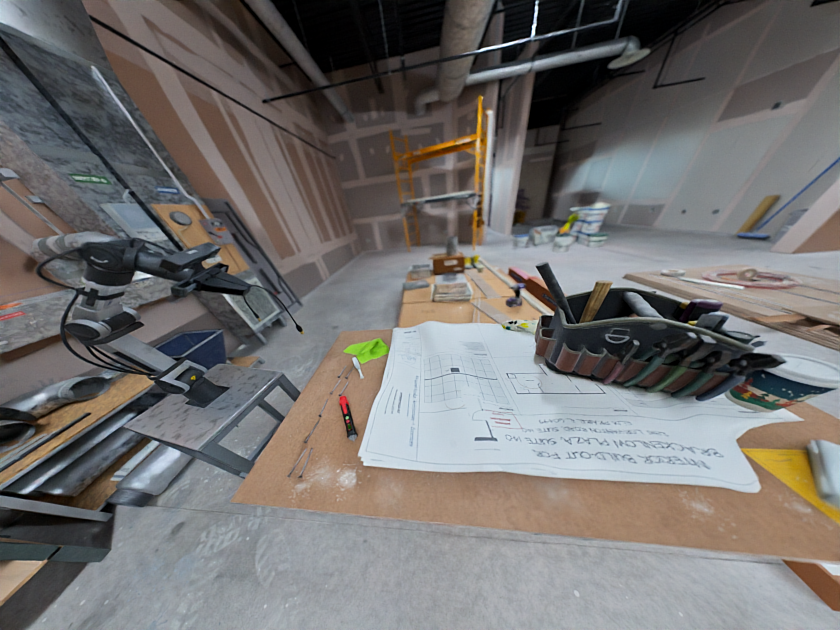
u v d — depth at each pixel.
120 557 0.859
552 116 7.579
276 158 3.261
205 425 0.599
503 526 0.347
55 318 1.029
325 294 3.589
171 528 0.926
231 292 0.468
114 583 0.795
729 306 1.833
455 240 2.804
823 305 1.654
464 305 2.029
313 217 4.187
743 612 0.597
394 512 0.379
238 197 2.493
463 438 0.452
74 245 0.993
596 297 0.585
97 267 0.395
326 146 5.206
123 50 1.612
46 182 1.108
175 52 1.979
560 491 0.378
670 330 0.426
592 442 0.428
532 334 0.792
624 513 0.344
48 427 0.973
